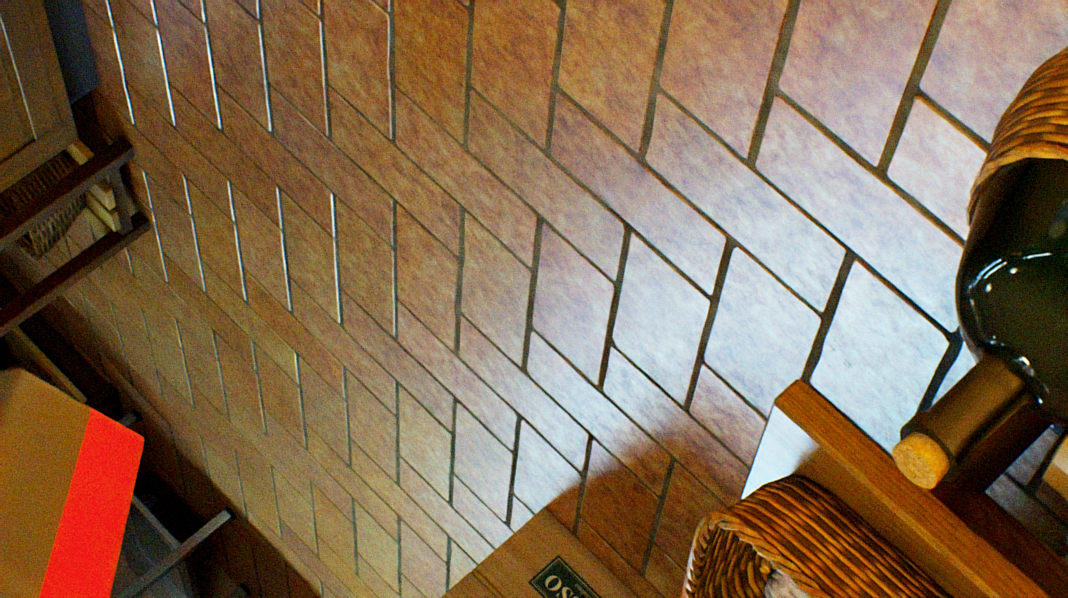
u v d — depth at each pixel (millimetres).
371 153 3077
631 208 2535
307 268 3648
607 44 2326
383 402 3798
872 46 1943
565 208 2680
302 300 3788
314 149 3250
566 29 2377
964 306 1448
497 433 3427
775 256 2335
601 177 2545
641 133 2396
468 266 3062
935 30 1857
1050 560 1704
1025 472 2213
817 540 1572
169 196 4028
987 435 1389
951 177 1977
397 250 3248
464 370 3358
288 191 3470
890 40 1915
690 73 2227
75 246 4874
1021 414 1713
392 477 4058
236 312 4174
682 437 2853
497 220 2873
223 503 5402
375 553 4527
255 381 4395
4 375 95
